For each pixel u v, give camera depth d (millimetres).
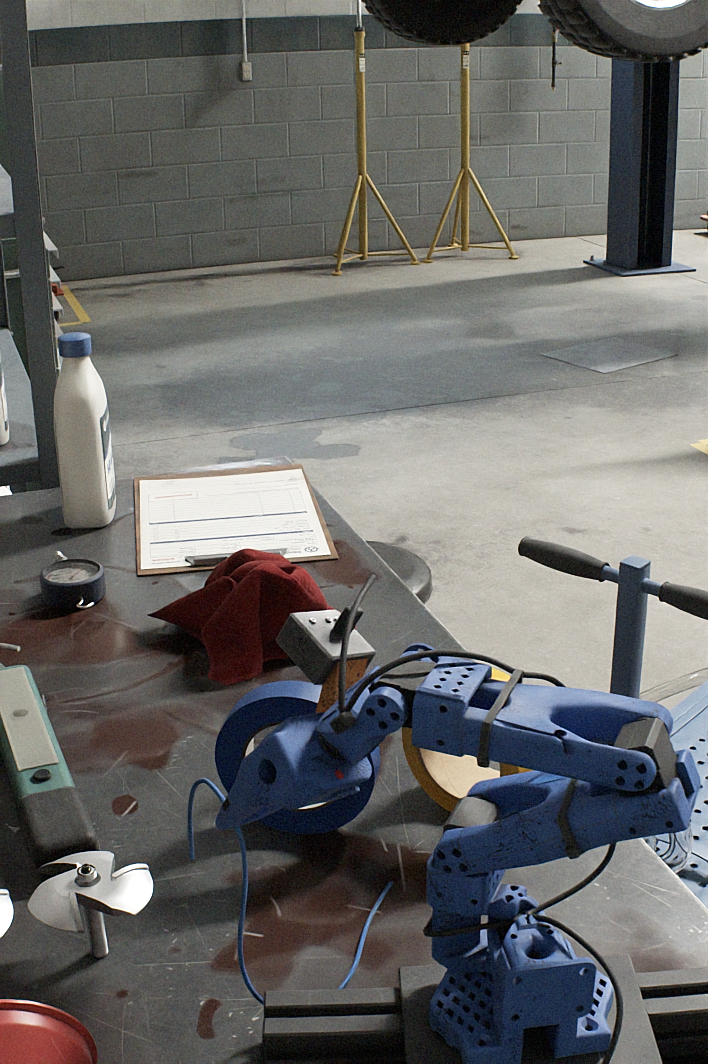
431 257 7570
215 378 5288
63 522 1587
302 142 7364
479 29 5583
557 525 3790
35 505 1642
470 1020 714
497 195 7894
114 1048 777
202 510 1604
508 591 3387
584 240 8051
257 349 5697
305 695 945
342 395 5029
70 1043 671
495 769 1068
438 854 697
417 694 676
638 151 6886
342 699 694
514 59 7602
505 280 6947
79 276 7215
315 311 6343
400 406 4884
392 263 7420
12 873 944
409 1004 750
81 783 1058
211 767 1079
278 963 852
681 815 639
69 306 6607
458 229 7891
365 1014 760
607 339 5748
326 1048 741
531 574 3481
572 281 6911
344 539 1521
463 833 693
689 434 4532
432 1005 728
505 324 6036
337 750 727
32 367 1686
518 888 734
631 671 1660
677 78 6802
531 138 7829
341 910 903
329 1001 762
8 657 1263
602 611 3266
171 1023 799
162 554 1482
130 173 7098
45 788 995
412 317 6190
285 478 1700
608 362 5395
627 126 6863
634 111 6789
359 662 767
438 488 4086
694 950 849
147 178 7141
